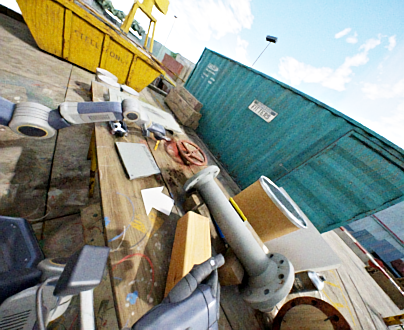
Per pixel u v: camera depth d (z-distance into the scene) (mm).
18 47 1467
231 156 3052
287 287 243
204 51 3758
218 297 150
